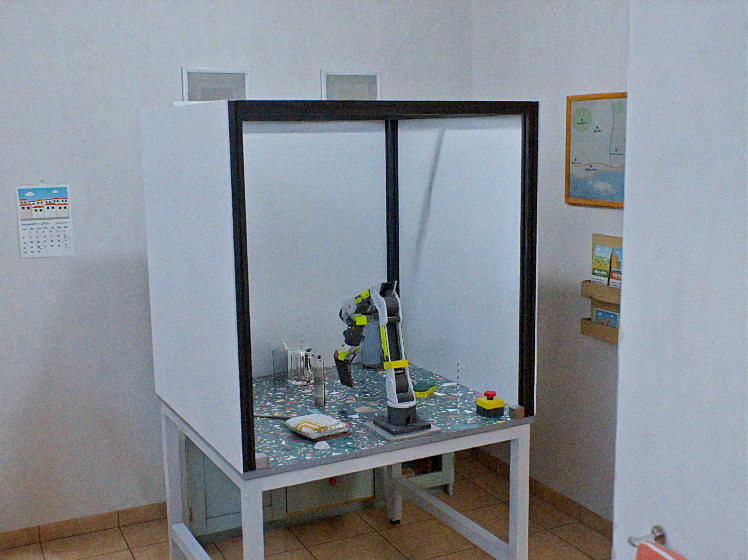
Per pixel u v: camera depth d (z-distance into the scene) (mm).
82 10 3610
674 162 1626
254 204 3497
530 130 2886
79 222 3721
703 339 1600
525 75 4046
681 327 1645
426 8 4278
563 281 3926
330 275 3695
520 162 2999
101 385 3856
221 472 3710
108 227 3775
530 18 3977
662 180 1657
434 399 3264
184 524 3777
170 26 3770
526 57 4028
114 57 3689
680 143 1609
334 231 3676
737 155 1497
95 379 3841
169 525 3475
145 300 3887
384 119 3668
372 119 3642
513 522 3124
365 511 4095
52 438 3797
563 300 3937
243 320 2522
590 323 3693
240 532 3857
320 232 3647
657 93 1649
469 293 3343
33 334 3704
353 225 3713
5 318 3648
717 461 1594
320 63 4084
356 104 2584
